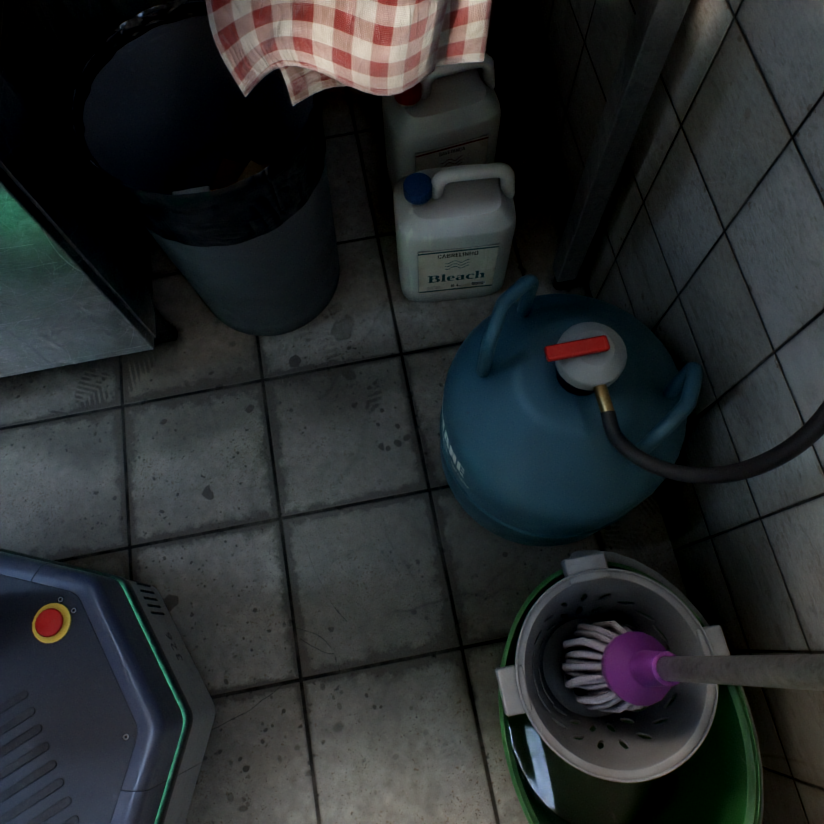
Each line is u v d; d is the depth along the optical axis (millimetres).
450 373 851
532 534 893
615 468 757
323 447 1164
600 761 748
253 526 1123
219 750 1012
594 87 1052
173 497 1144
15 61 792
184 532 1124
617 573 800
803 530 721
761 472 556
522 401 754
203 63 990
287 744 1011
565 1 1104
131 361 1232
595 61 1030
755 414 771
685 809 861
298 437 1172
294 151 827
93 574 878
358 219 1317
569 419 740
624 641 733
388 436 1167
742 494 834
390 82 568
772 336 711
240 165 1103
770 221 678
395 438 1165
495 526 947
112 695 811
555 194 1319
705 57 737
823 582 703
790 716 820
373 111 1404
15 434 1193
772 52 628
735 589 899
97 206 968
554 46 1193
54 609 838
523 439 759
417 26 522
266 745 1012
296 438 1171
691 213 829
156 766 801
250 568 1100
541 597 791
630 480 769
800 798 833
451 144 1153
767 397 741
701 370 684
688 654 791
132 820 772
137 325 1049
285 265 1029
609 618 891
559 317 791
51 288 900
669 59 813
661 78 840
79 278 890
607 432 675
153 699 820
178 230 889
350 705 1026
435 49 569
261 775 998
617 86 809
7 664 827
